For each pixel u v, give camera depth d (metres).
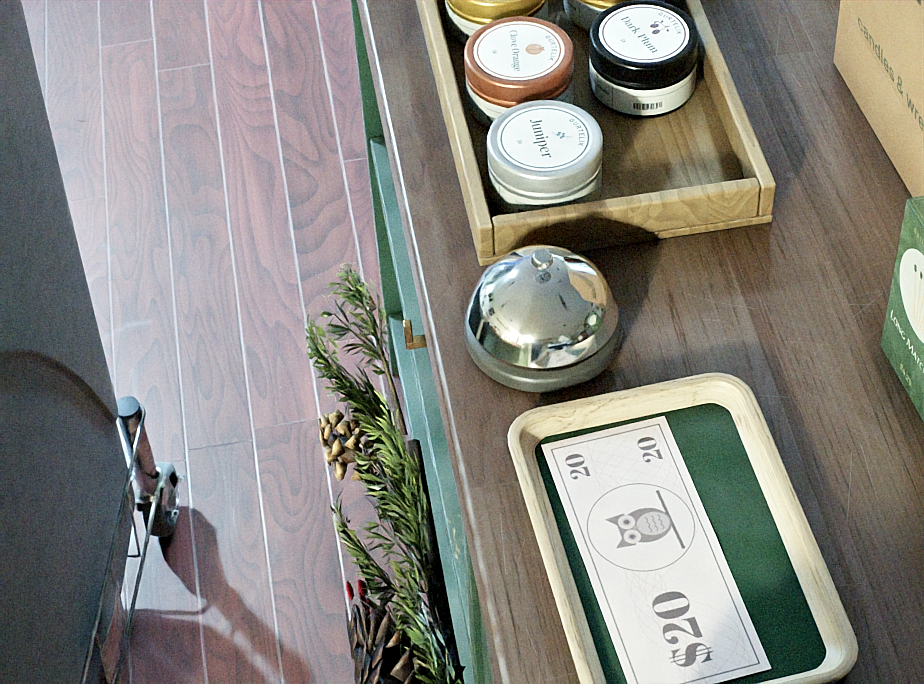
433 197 1.058
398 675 0.932
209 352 2.220
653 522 0.891
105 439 1.773
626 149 1.070
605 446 0.923
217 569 2.007
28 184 1.469
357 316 1.062
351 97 2.522
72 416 1.643
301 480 2.085
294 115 2.502
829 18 1.154
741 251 1.020
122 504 1.797
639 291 1.003
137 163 2.451
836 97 1.104
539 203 1.014
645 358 0.971
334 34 2.616
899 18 1.006
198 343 2.230
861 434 0.931
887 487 0.908
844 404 0.945
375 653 0.951
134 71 2.580
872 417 0.938
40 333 1.512
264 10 2.660
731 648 0.841
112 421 1.794
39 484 1.542
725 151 1.066
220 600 1.980
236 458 2.110
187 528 2.046
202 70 2.574
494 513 0.907
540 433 0.929
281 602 1.976
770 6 1.164
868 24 1.051
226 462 2.106
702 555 0.876
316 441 2.122
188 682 1.912
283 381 2.185
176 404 2.167
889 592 0.867
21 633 1.511
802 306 0.991
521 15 1.114
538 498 0.899
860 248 1.019
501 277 0.952
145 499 1.961
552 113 1.033
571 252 0.966
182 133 2.487
